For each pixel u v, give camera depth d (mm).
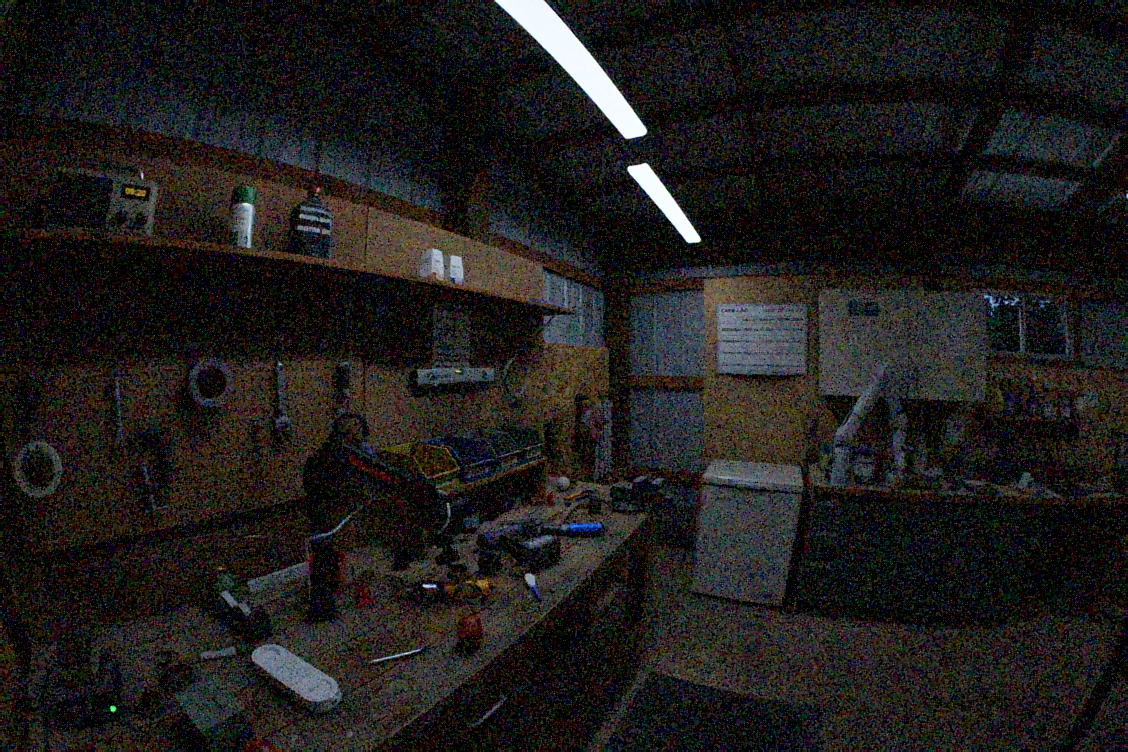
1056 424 1279
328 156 1272
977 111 941
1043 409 1290
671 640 1969
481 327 1745
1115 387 903
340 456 842
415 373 1415
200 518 825
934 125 1186
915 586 1546
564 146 2163
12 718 234
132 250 585
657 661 1804
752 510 2168
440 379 1514
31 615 434
